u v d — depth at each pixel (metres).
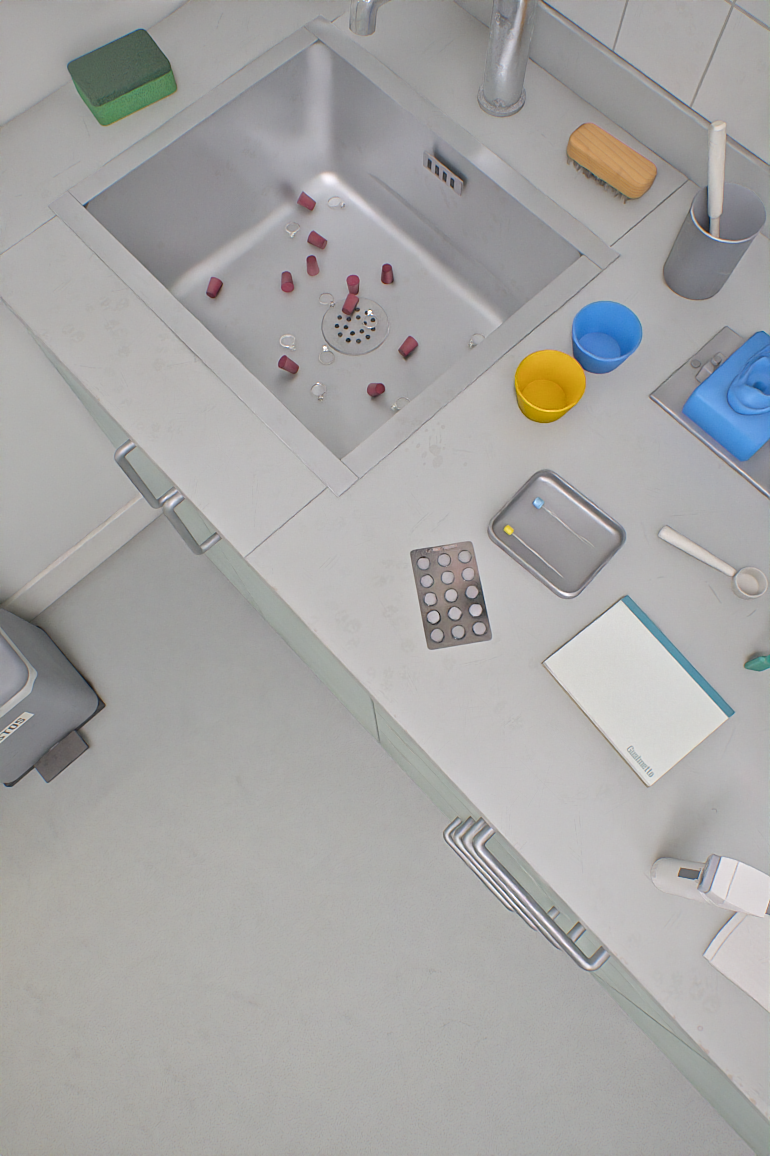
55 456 1.302
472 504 0.700
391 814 1.488
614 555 0.684
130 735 1.539
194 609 1.611
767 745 0.635
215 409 0.732
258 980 1.408
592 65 0.794
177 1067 1.370
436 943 1.421
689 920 0.598
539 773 0.632
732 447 0.697
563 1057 1.365
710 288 0.740
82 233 0.790
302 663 1.575
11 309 0.775
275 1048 1.376
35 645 1.409
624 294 0.761
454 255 0.957
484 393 0.733
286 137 0.942
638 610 0.660
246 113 0.874
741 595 0.660
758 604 0.669
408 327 0.966
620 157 0.767
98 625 1.605
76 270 0.780
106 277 0.777
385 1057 1.370
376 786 1.503
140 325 0.760
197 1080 1.364
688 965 0.589
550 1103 1.345
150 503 0.935
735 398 0.671
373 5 0.603
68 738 1.500
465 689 0.652
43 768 1.484
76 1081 1.367
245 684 1.565
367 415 0.932
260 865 1.465
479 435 0.720
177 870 1.465
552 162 0.809
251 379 0.738
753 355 0.685
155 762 1.523
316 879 1.456
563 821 0.621
